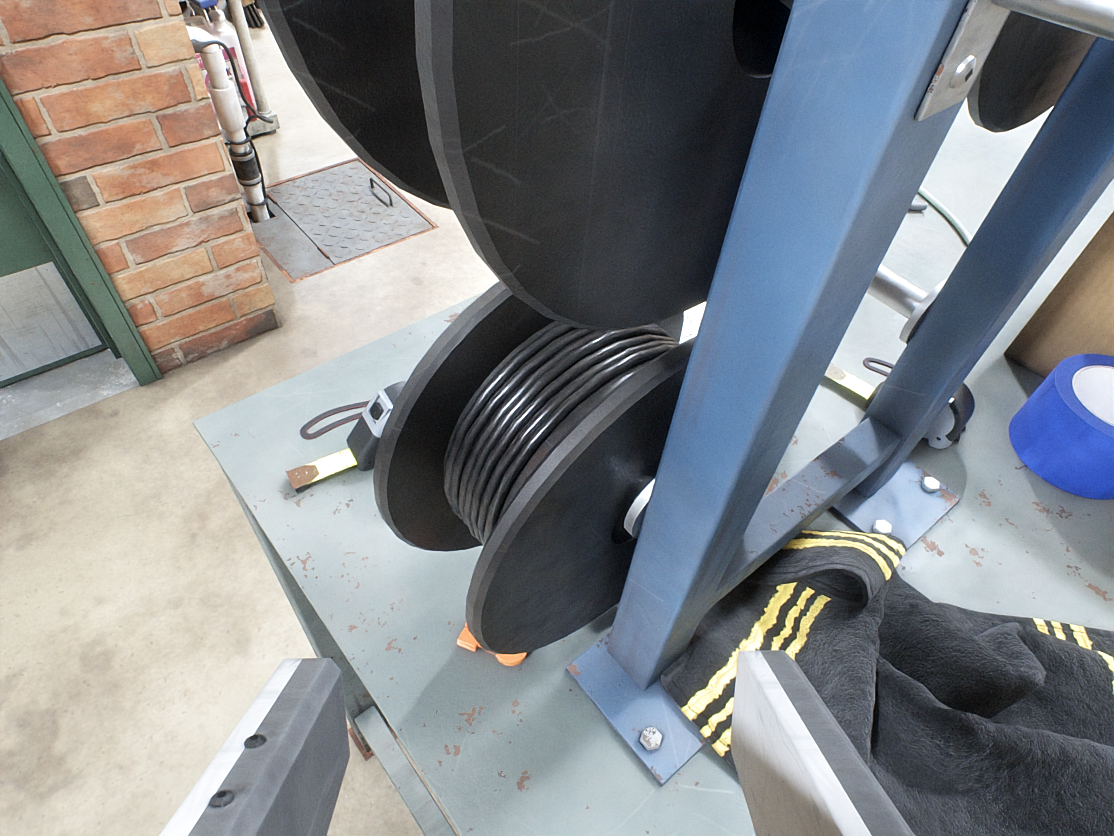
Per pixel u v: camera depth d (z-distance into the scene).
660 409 0.329
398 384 0.583
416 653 0.505
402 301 2.029
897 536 0.593
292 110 2.653
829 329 0.251
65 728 1.257
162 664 1.337
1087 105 0.371
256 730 0.094
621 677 0.500
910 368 0.522
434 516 0.433
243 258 1.727
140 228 1.529
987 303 0.457
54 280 1.633
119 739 1.252
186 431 1.683
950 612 0.545
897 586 0.554
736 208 0.231
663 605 0.405
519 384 0.368
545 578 0.372
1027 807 0.460
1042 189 0.404
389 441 0.361
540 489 0.306
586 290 0.229
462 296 2.062
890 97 0.178
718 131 0.221
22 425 1.657
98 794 1.197
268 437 0.617
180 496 1.569
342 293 2.032
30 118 1.291
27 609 1.387
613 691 0.493
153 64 1.358
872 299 0.800
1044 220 0.410
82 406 1.707
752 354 0.256
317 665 0.110
